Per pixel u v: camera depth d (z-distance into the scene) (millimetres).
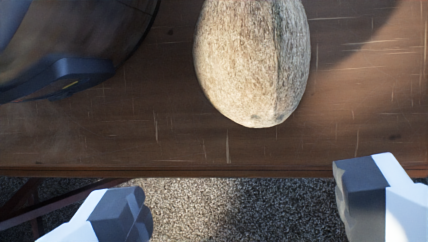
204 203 790
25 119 393
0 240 917
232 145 353
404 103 317
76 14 213
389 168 80
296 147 342
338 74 324
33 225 746
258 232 773
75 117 381
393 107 320
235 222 778
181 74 352
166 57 352
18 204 630
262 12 238
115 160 380
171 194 799
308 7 320
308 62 261
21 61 204
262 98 244
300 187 740
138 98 364
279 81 240
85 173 398
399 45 311
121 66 362
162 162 370
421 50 308
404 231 72
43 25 193
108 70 300
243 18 239
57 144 390
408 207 69
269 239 772
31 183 746
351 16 314
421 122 317
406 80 314
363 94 323
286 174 356
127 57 336
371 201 76
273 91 242
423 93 313
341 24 317
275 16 238
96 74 284
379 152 328
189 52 347
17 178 866
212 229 792
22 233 895
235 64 241
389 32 311
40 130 392
